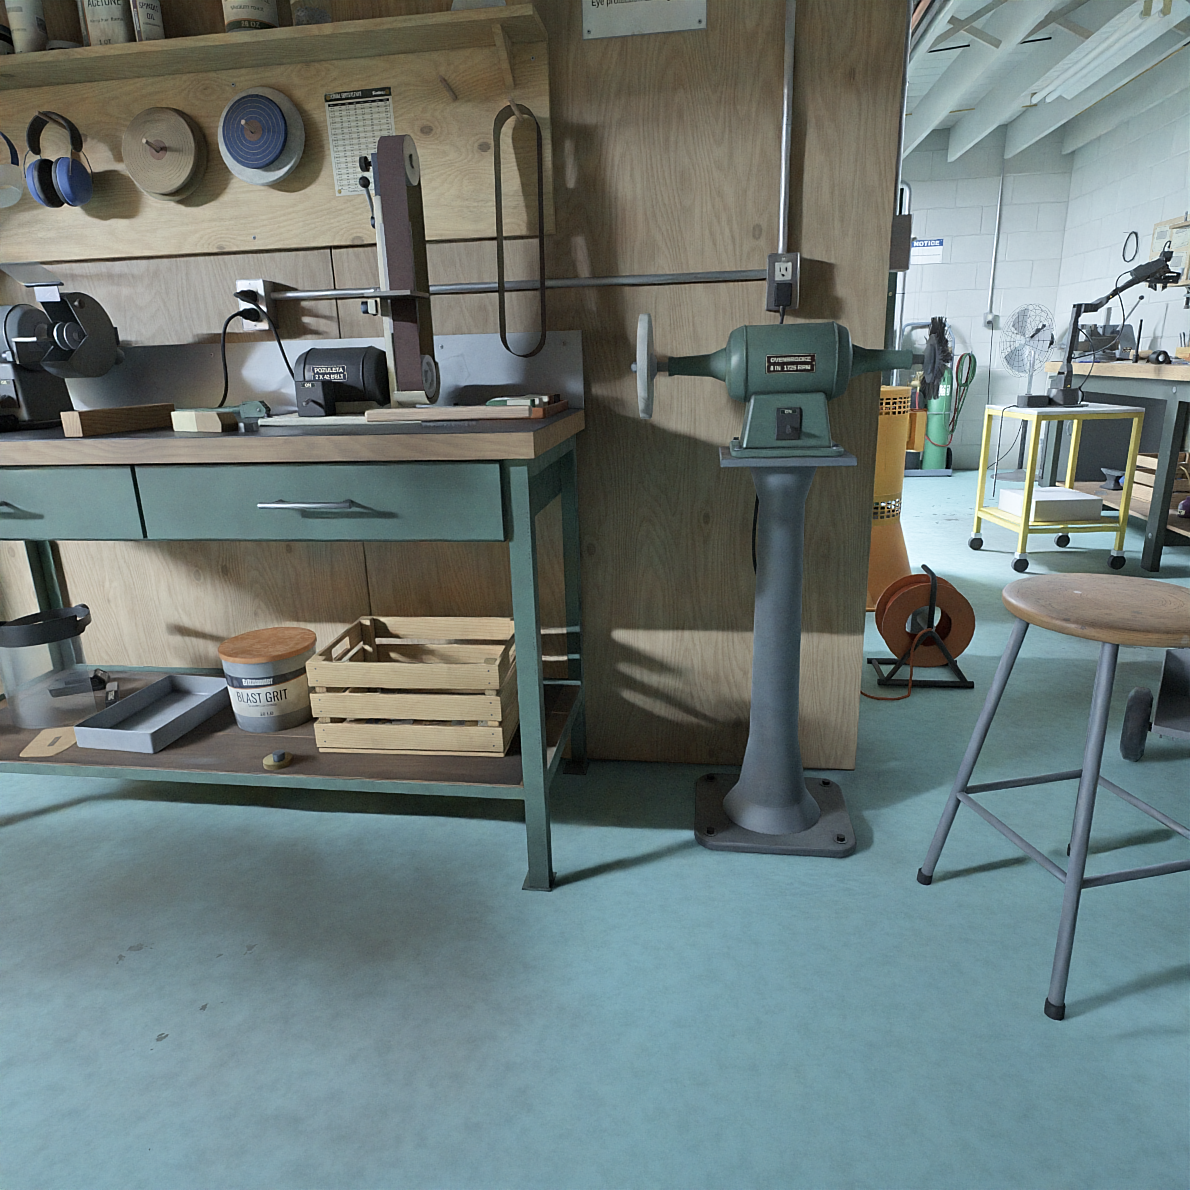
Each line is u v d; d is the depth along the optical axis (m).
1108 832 1.719
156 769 1.650
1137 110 4.940
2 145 1.840
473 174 1.711
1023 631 1.360
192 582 2.107
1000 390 6.517
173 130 1.735
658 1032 1.249
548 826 1.574
